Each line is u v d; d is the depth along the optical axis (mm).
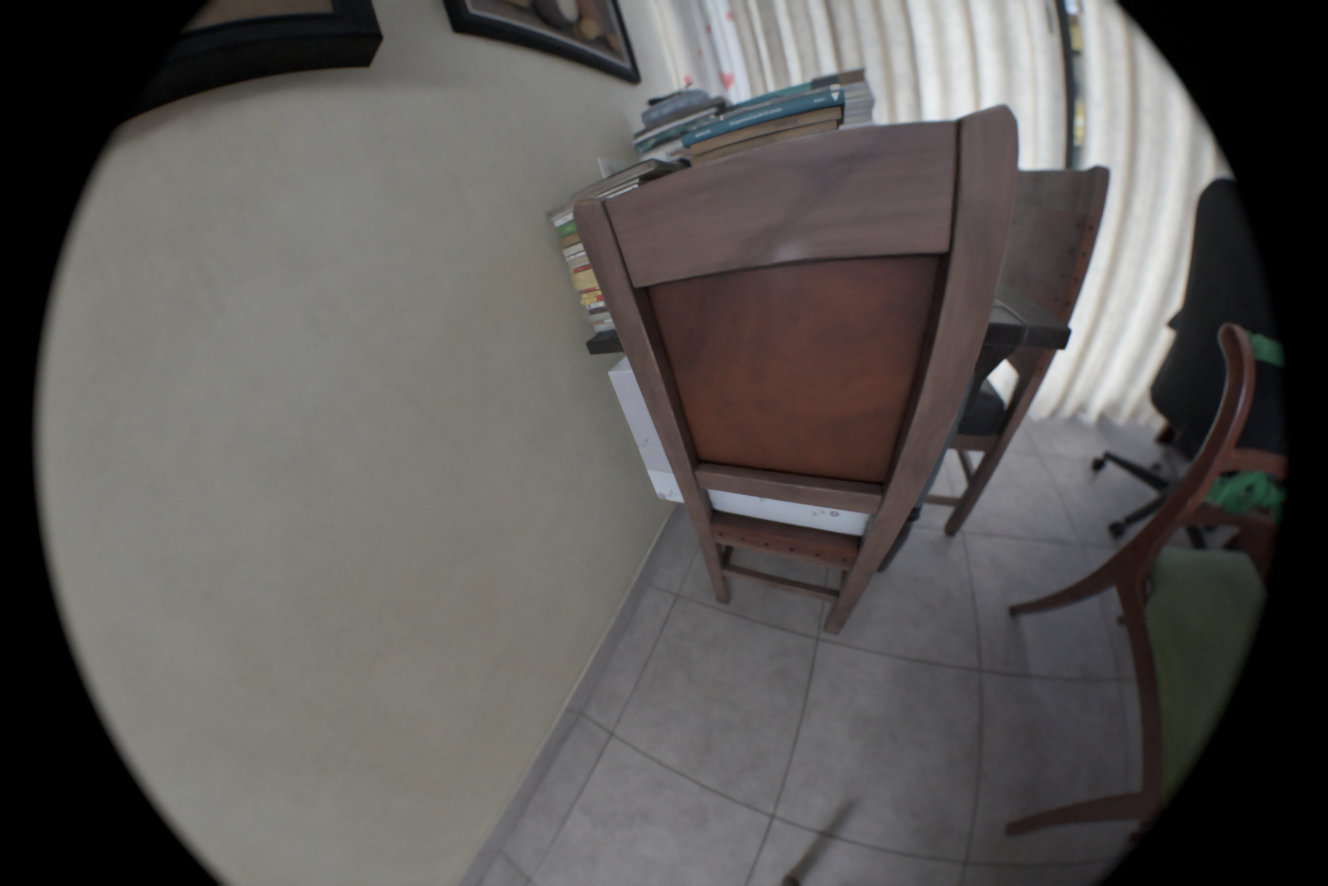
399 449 345
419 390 362
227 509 172
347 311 269
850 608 579
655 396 400
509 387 490
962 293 171
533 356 527
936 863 227
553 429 587
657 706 677
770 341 309
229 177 120
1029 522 680
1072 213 254
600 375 695
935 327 202
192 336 133
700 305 314
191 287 122
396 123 251
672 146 634
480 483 457
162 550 108
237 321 170
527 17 325
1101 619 384
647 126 634
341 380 275
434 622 386
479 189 381
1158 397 346
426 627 374
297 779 164
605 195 423
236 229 146
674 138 618
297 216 196
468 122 332
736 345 331
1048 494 707
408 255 319
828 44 603
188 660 106
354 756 242
